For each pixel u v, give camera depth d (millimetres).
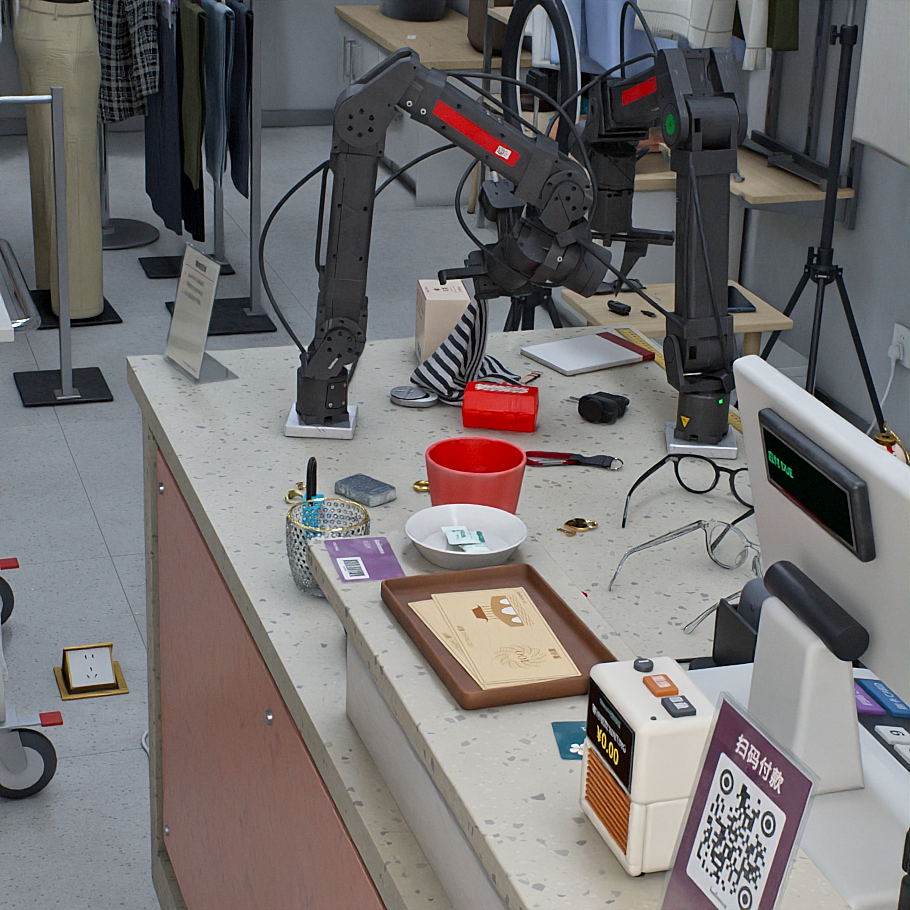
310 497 2127
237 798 2316
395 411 2532
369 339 5638
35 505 4484
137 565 4214
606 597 2056
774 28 4746
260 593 2035
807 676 1540
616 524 2229
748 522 2247
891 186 4791
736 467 2399
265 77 7987
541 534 2196
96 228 5577
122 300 5886
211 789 2477
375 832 1634
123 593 4089
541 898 1256
